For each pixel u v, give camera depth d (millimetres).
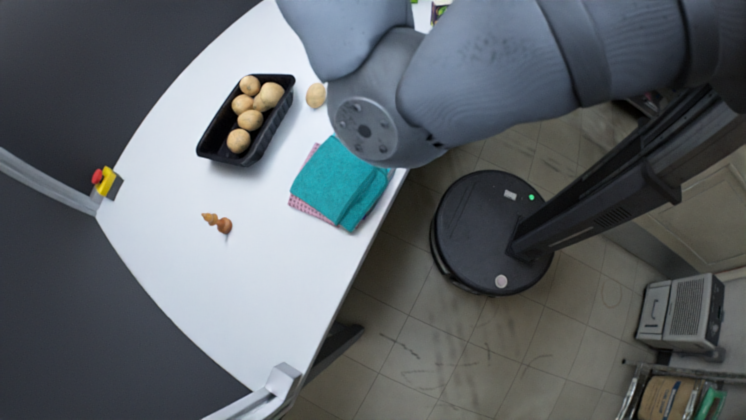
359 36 101
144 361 207
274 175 422
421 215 1244
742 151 273
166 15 396
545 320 1064
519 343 1041
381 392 1006
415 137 129
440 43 83
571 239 587
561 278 1118
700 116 166
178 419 167
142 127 506
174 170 444
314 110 463
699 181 494
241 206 408
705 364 540
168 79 530
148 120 512
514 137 1367
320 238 385
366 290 1148
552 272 1131
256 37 576
